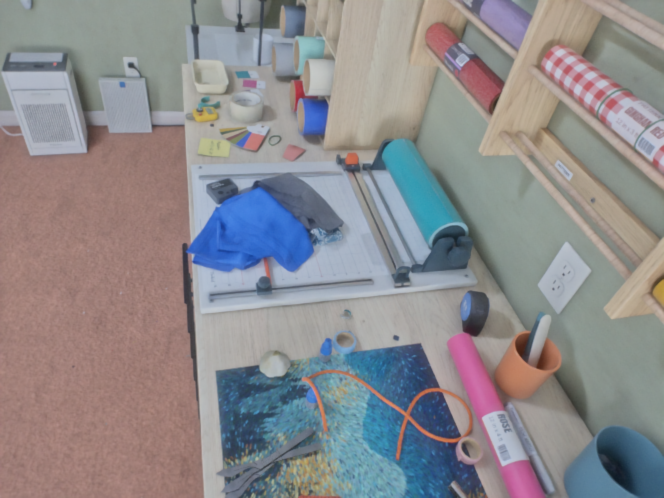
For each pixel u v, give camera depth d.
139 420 1.601
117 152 2.635
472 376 0.788
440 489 0.690
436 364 0.845
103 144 2.669
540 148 0.839
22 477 1.432
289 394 0.764
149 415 1.618
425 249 1.030
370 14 1.061
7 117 2.642
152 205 2.367
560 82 0.683
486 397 0.759
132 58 2.590
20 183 2.349
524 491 0.663
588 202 0.744
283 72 1.501
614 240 0.650
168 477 1.487
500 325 0.930
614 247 0.723
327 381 0.790
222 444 0.693
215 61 1.509
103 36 2.485
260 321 0.859
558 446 0.765
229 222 0.974
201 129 1.279
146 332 1.847
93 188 2.397
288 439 0.712
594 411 0.784
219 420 0.718
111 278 2.009
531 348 0.794
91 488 1.436
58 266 2.016
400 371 0.823
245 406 0.739
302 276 0.930
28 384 1.637
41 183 2.370
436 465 0.714
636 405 0.705
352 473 0.689
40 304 1.871
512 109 0.794
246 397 0.750
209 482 0.655
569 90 0.669
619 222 0.692
